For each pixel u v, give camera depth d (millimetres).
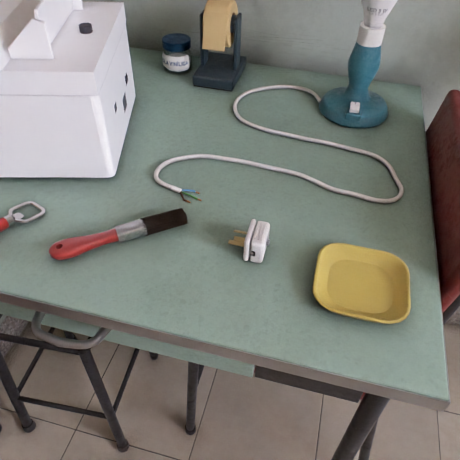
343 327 497
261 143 754
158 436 1131
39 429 1137
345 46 912
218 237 593
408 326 500
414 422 1171
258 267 557
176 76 922
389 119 819
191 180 678
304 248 582
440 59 883
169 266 555
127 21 994
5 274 540
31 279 535
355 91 794
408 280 527
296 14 894
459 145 638
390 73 926
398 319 487
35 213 618
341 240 594
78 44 614
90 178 676
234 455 1103
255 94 875
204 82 879
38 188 656
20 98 575
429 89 928
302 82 916
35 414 1163
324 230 607
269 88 887
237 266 557
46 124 603
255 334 488
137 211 625
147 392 1213
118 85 698
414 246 589
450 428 1162
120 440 1063
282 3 887
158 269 551
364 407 564
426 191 672
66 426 1144
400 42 881
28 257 560
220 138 762
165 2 944
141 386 1225
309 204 645
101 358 1282
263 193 660
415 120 819
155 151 730
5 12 624
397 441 1136
